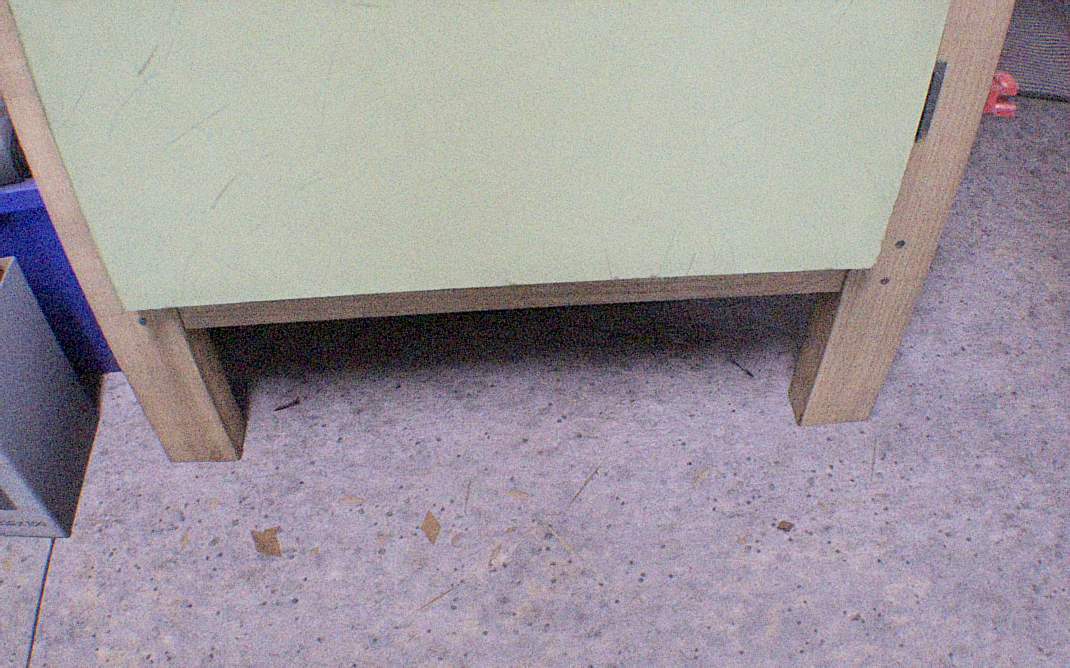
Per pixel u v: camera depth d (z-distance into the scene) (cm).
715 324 79.6
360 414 72.5
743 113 46.2
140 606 59.5
